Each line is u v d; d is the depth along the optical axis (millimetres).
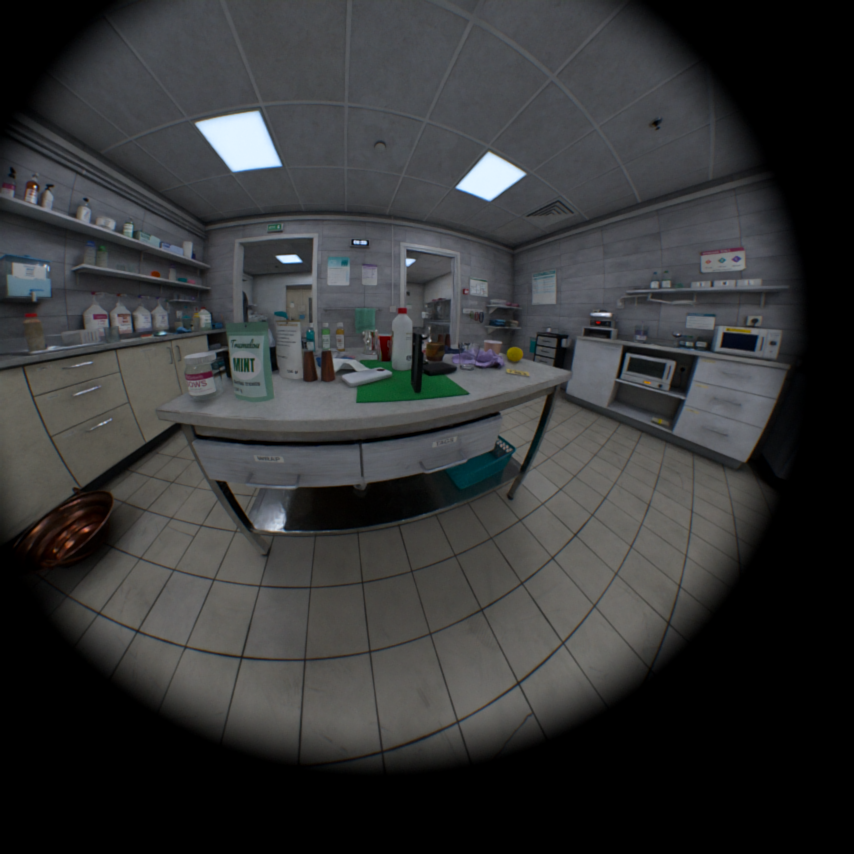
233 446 276
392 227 2066
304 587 289
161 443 728
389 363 667
